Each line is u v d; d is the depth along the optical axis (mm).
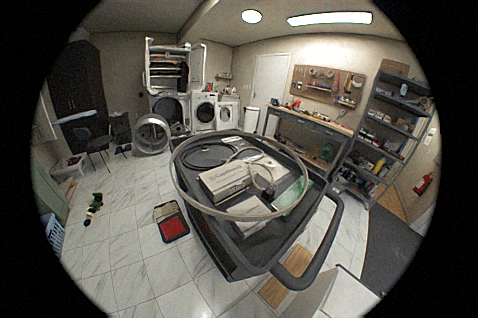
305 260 711
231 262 413
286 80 2127
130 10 761
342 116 1523
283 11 1018
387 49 619
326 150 1740
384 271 420
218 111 2787
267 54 2212
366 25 595
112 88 1721
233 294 519
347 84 1282
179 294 465
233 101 3237
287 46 1811
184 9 1080
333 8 631
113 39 1197
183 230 853
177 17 1275
